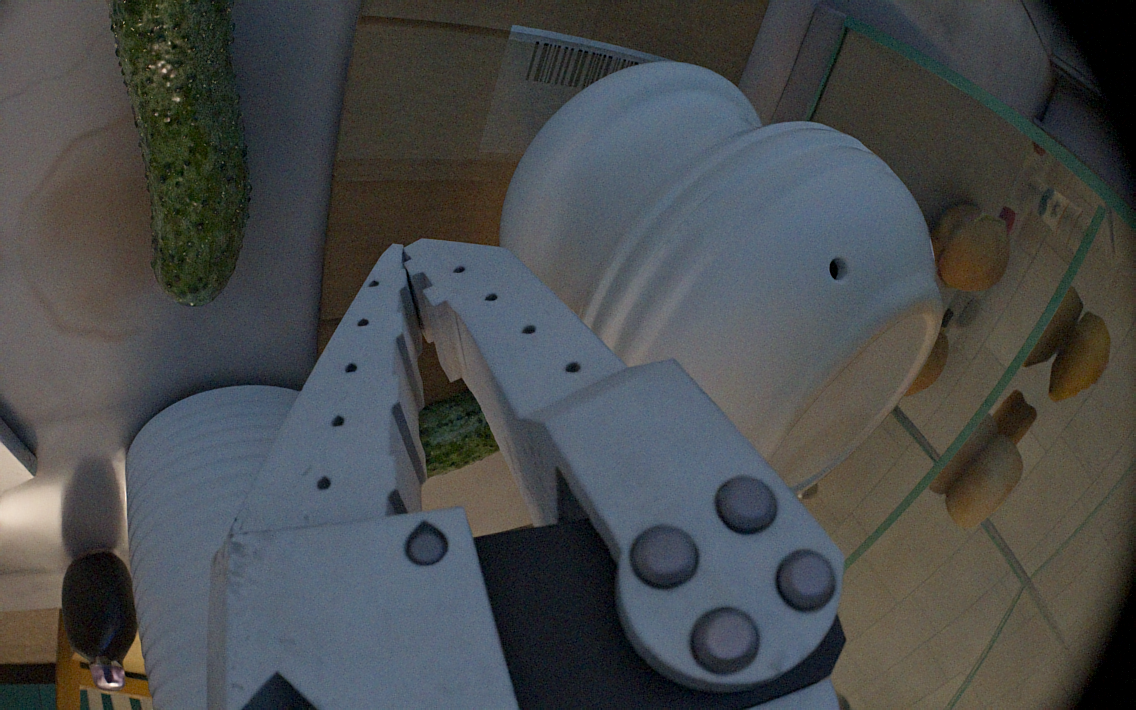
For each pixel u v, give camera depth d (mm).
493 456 357
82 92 128
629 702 50
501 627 56
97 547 257
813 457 162
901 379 160
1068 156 130
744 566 51
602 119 167
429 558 58
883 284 117
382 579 56
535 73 195
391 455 74
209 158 140
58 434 203
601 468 59
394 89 178
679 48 210
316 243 211
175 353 211
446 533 59
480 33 176
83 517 239
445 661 51
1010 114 149
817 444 155
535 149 174
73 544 247
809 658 50
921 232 126
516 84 196
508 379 80
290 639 52
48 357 180
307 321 233
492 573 60
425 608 54
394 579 56
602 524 56
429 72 179
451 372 106
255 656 51
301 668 50
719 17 204
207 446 208
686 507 55
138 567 186
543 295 92
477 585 55
